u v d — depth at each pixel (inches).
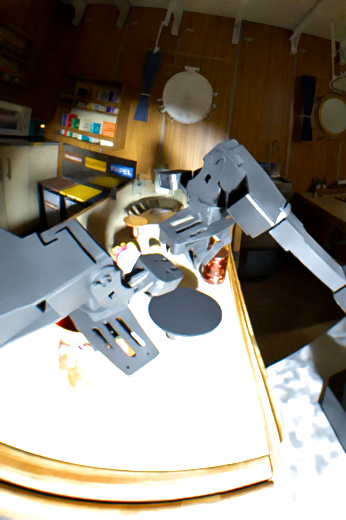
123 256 17.07
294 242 7.60
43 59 61.98
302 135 71.93
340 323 13.20
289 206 8.69
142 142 65.67
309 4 66.47
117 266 4.47
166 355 6.23
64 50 65.01
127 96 63.56
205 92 70.57
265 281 49.78
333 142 78.86
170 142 67.64
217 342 9.07
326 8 66.93
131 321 3.66
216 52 77.08
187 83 69.99
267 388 4.05
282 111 77.35
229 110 73.74
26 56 48.78
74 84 62.85
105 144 58.54
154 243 25.87
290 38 82.40
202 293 13.89
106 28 70.50
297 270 56.30
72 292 1.99
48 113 59.02
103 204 34.15
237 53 78.47
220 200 9.87
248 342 9.39
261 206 7.50
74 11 68.69
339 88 76.85
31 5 47.40
